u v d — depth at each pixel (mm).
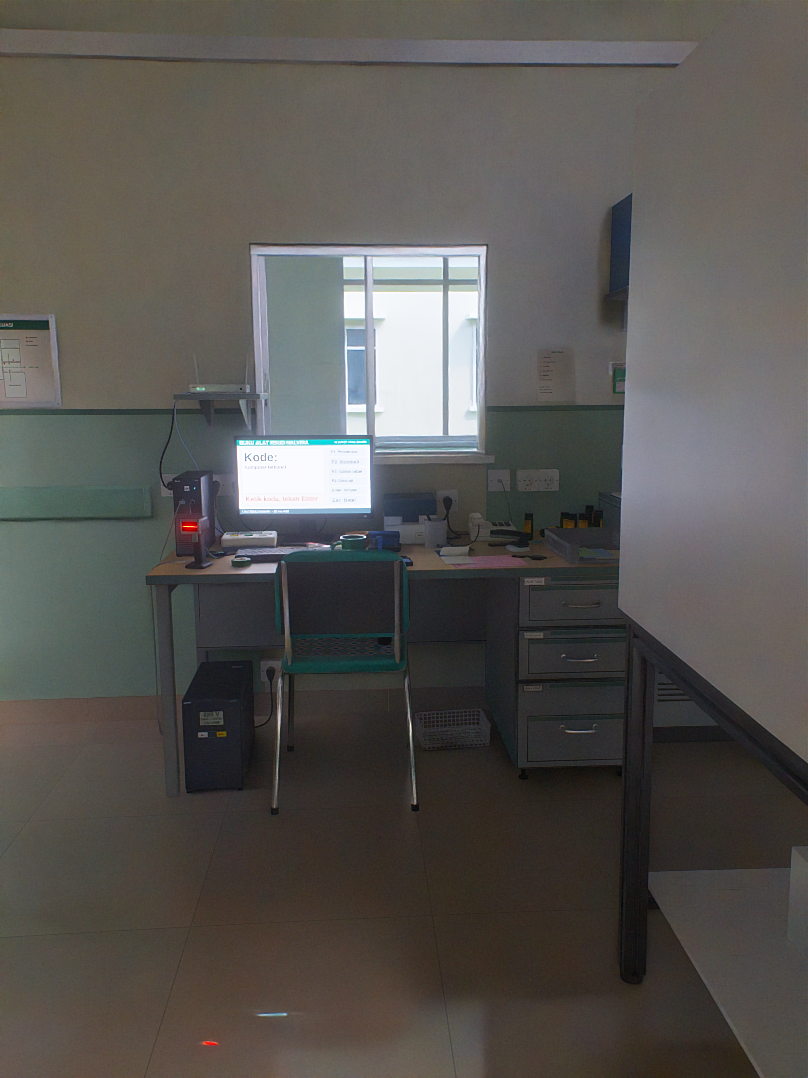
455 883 2417
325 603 2749
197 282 3368
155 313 3377
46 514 3452
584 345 3492
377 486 3533
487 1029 1878
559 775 3076
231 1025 1898
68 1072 1781
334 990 2000
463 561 2916
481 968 2070
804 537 1131
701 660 1473
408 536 3263
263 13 3234
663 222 1620
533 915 2272
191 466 3477
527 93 3330
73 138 3263
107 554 3513
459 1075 1757
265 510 3263
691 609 1512
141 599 3550
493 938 2179
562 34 3305
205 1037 1865
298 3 3236
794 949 1756
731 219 1334
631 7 3305
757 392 1255
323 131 3309
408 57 3248
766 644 1241
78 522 3486
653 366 1681
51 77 3227
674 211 1565
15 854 2600
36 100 3236
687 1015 1920
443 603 3554
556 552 3050
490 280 3430
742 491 1307
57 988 2024
